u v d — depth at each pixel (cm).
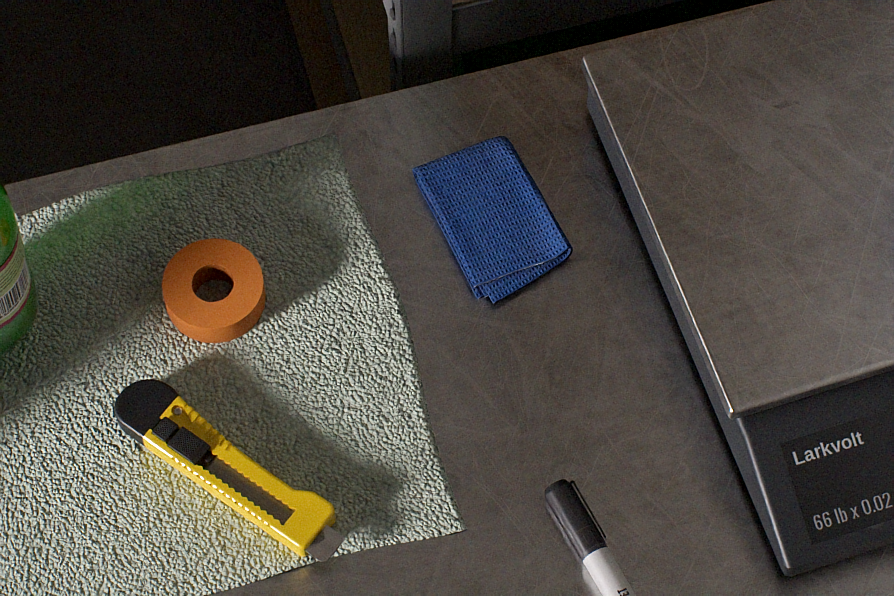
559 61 163.4
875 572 148.4
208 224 158.1
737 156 151.7
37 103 265.2
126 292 156.1
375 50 210.1
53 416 152.5
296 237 157.8
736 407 144.7
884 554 148.9
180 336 154.8
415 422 152.3
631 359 154.3
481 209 157.4
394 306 155.6
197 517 149.7
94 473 150.9
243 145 160.7
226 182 159.4
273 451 151.6
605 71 154.3
